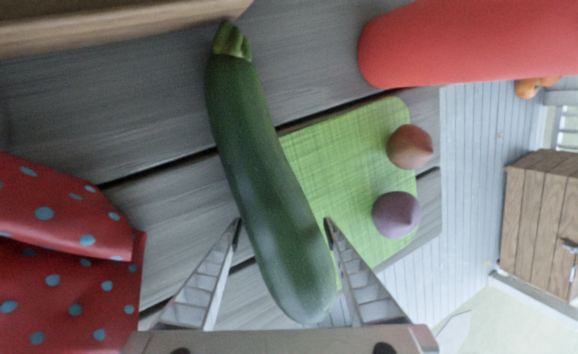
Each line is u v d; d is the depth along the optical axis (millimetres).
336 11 195
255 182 156
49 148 143
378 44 188
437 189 299
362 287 125
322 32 194
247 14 169
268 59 182
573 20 102
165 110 163
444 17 144
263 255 169
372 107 229
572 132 1928
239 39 147
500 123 1843
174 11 118
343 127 221
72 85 141
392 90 251
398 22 173
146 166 166
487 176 1938
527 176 1859
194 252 193
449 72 157
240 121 148
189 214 185
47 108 139
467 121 1679
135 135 159
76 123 146
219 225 197
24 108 135
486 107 1729
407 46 168
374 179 251
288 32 183
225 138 151
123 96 152
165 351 71
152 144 164
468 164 1798
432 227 313
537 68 123
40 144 141
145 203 171
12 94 132
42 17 99
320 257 174
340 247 163
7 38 101
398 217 232
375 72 203
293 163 209
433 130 272
